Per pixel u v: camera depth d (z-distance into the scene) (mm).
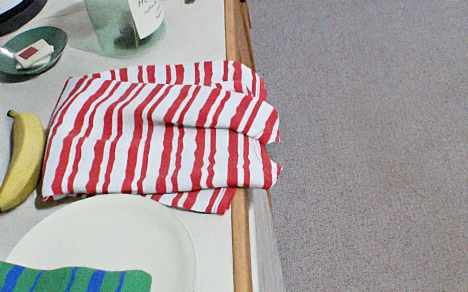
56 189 655
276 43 2322
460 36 2183
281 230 1726
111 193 660
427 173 1780
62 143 697
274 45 2315
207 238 622
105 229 624
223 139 703
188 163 680
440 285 1525
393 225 1675
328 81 2126
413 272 1564
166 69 810
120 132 733
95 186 658
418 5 2351
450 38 2184
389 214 1703
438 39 2190
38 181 707
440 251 1593
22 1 962
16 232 668
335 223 1713
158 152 699
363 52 2205
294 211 1765
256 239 704
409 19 2298
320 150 1911
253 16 2470
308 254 1657
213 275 590
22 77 870
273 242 1028
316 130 1973
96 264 598
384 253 1619
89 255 607
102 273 556
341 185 1802
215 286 581
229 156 680
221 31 865
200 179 650
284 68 2212
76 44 904
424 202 1710
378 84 2076
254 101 739
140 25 823
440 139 1861
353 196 1767
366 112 1993
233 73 782
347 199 1763
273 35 2360
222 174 651
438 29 2230
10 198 673
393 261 1597
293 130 1990
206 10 909
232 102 732
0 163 750
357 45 2238
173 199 655
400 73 2096
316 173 1850
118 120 734
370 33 2275
